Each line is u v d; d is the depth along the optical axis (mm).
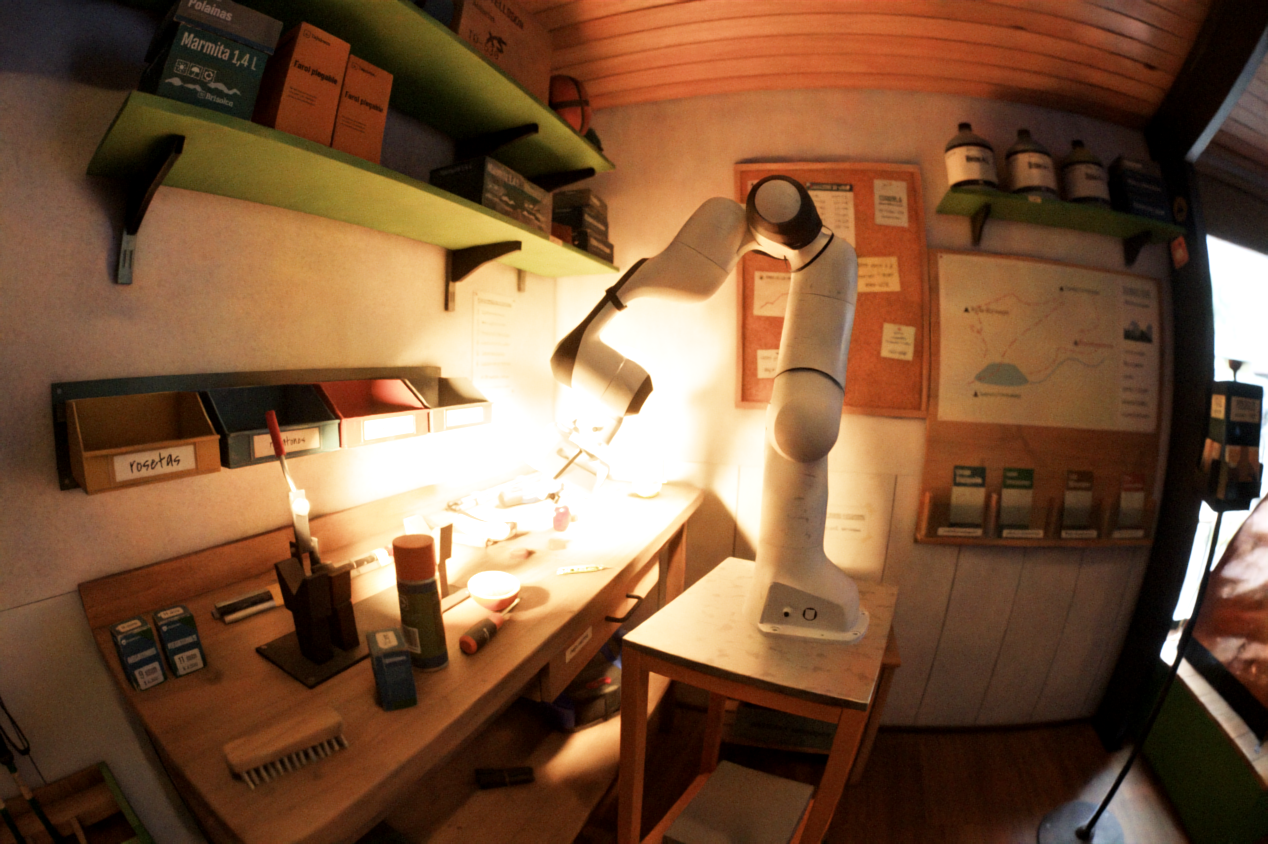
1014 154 1023
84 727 355
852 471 1456
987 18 838
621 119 1620
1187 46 450
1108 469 1094
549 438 887
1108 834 572
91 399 442
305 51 491
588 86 1523
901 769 1225
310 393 759
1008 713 1258
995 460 1262
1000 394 1241
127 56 370
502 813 899
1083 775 869
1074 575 1167
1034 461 1208
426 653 536
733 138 1488
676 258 785
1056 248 1126
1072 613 1167
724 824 836
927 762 1224
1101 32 649
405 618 532
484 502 1330
